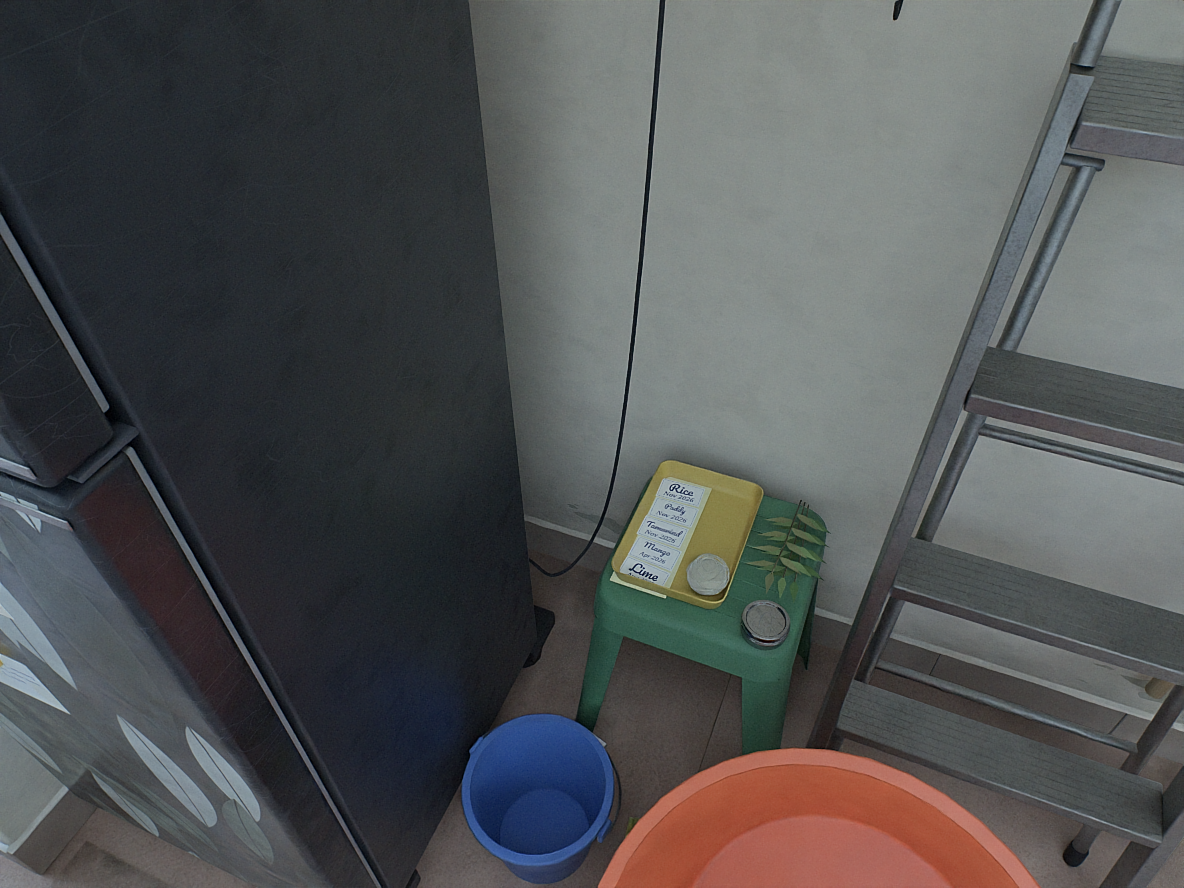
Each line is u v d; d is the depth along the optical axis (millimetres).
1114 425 877
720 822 1078
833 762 970
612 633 1237
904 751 1210
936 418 956
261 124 577
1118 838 1389
